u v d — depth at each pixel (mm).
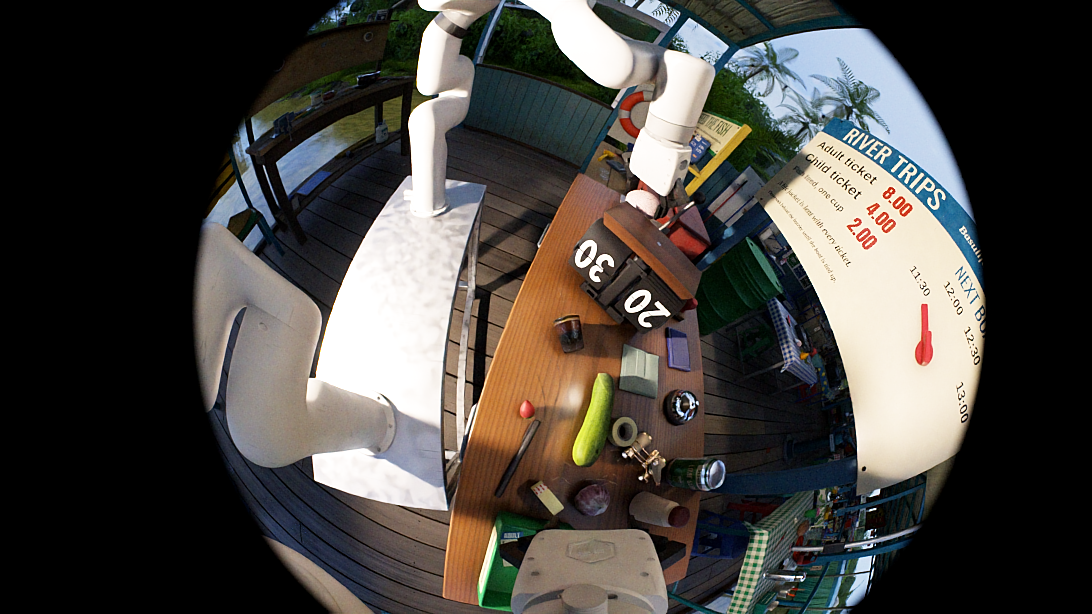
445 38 130
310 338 91
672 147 259
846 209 208
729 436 1615
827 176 245
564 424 340
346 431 133
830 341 4992
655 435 401
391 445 245
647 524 294
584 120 1971
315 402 97
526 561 82
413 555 385
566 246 534
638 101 1627
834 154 213
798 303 3429
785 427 2220
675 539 289
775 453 1853
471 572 143
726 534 730
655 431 405
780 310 1683
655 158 296
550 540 114
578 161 2432
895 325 106
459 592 107
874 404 113
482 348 1110
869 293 162
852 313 192
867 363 146
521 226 1644
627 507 302
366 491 170
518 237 1577
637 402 420
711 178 2280
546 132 2133
